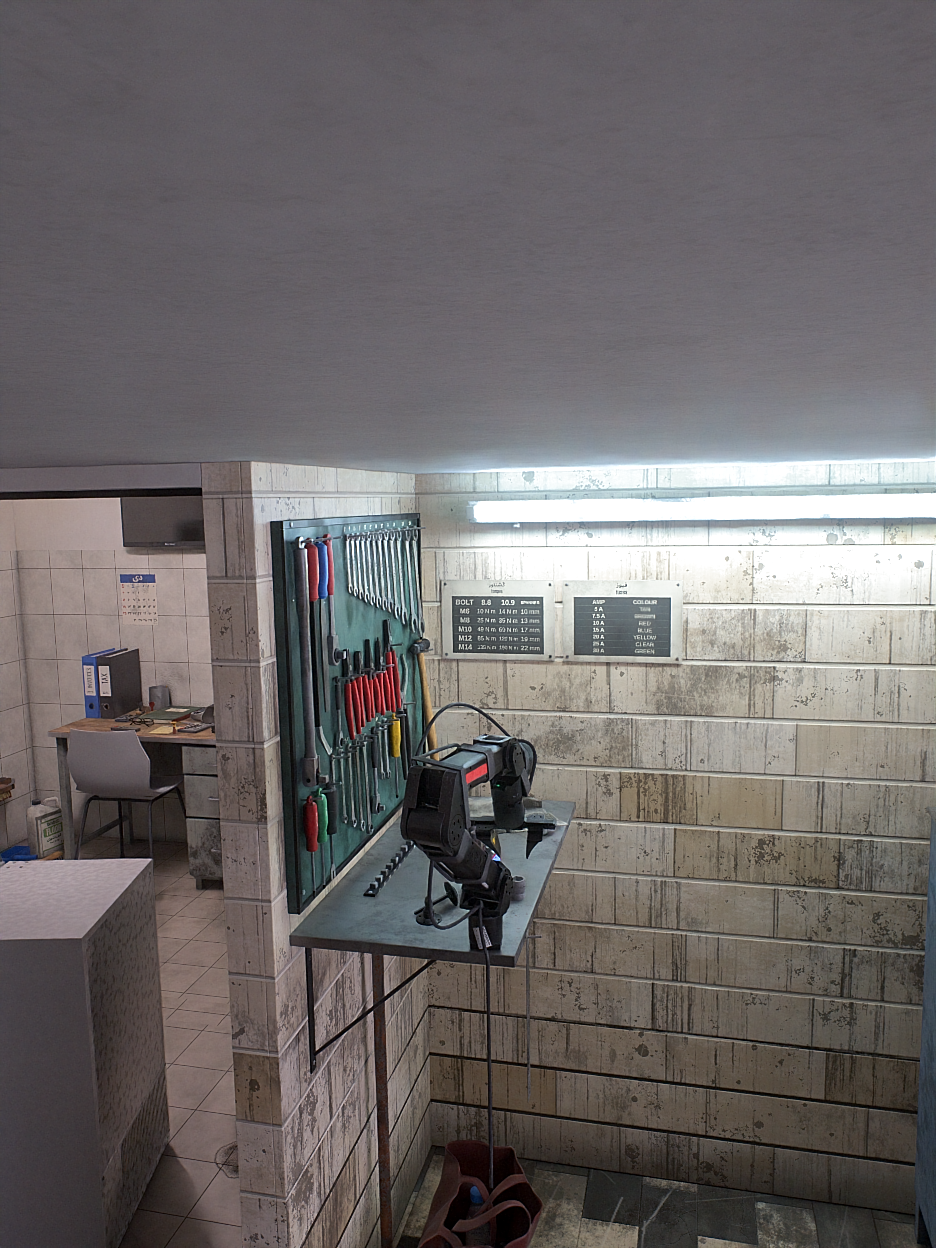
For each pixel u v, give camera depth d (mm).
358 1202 2097
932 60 154
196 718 4685
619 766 2422
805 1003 2391
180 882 4599
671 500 2273
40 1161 2214
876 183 214
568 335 407
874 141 189
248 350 432
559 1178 2552
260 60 150
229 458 1448
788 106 171
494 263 281
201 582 4913
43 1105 2196
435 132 180
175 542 4813
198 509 4759
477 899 1686
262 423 827
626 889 2459
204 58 149
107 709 4772
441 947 1655
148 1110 2546
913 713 2243
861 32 144
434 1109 2670
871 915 2325
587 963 2510
